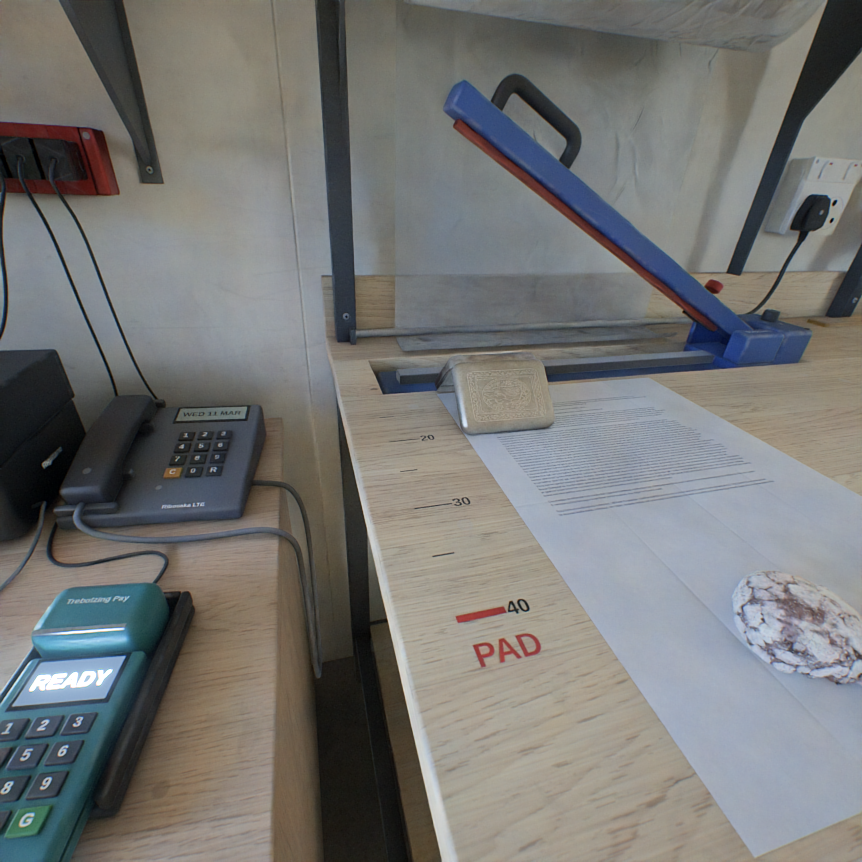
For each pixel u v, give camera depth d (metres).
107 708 0.286
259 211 0.605
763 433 0.459
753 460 0.410
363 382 0.534
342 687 1.080
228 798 0.277
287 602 0.598
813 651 0.219
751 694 0.217
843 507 0.353
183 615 0.364
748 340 0.623
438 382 0.497
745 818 0.174
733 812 0.175
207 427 0.582
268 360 0.710
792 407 0.518
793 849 0.166
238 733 0.310
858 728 0.205
